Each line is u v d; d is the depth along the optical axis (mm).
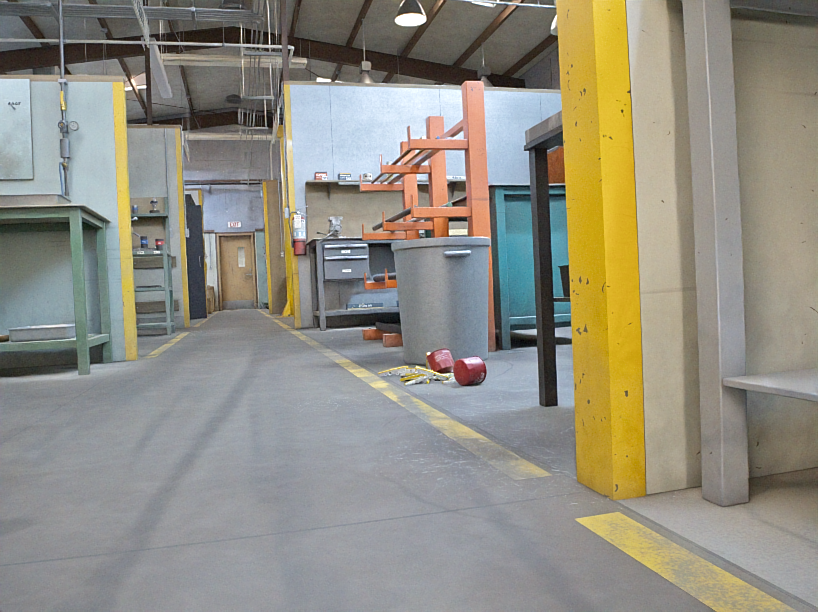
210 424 1866
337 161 7049
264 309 17960
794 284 1144
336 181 6829
